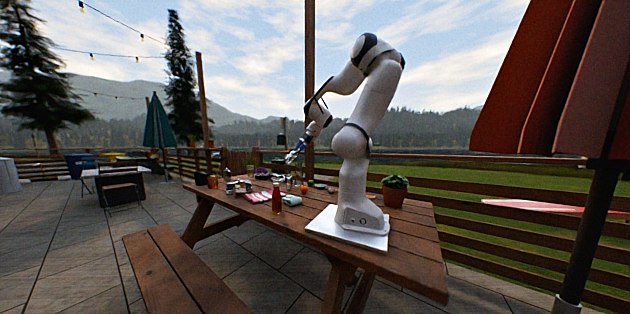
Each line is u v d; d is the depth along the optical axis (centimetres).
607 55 44.6
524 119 69.5
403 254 49.3
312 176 202.9
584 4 51.5
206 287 72.1
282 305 107.0
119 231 199.9
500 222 224.6
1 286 121.3
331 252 54.0
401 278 41.8
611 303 94.0
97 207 278.2
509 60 71.7
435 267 44.0
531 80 67.7
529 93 68.3
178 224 217.9
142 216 242.5
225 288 71.6
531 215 107.4
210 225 136.1
